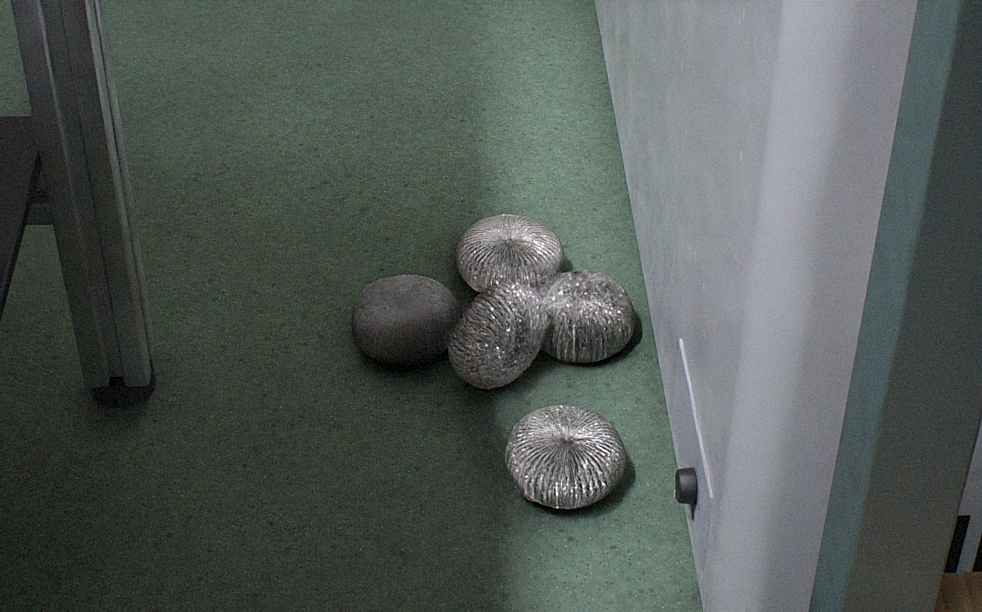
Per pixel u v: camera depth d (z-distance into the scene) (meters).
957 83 0.695
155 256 1.507
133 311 1.304
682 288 1.212
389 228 1.540
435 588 1.229
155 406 1.366
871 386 0.818
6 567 1.240
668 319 1.285
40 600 1.217
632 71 1.457
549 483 1.259
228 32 1.783
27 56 1.162
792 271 0.932
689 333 1.185
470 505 1.290
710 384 1.104
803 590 1.090
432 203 1.568
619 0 1.535
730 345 1.028
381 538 1.265
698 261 1.138
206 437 1.341
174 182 1.588
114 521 1.274
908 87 0.742
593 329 1.385
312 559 1.249
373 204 1.566
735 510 1.059
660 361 1.334
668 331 1.286
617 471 1.282
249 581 1.233
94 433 1.343
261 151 1.626
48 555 1.249
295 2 1.829
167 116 1.668
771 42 0.885
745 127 0.962
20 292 1.469
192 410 1.363
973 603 0.938
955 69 0.691
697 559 1.176
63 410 1.362
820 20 0.838
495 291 1.338
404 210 1.560
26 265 1.496
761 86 0.914
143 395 1.367
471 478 1.311
